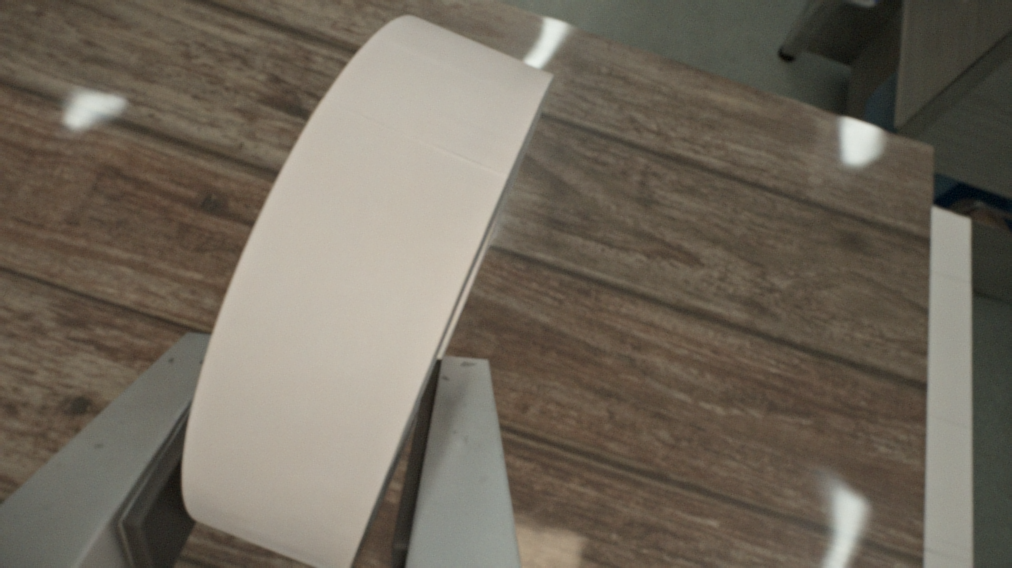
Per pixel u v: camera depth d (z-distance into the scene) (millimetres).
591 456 366
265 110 421
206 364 60
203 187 395
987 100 850
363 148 62
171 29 434
